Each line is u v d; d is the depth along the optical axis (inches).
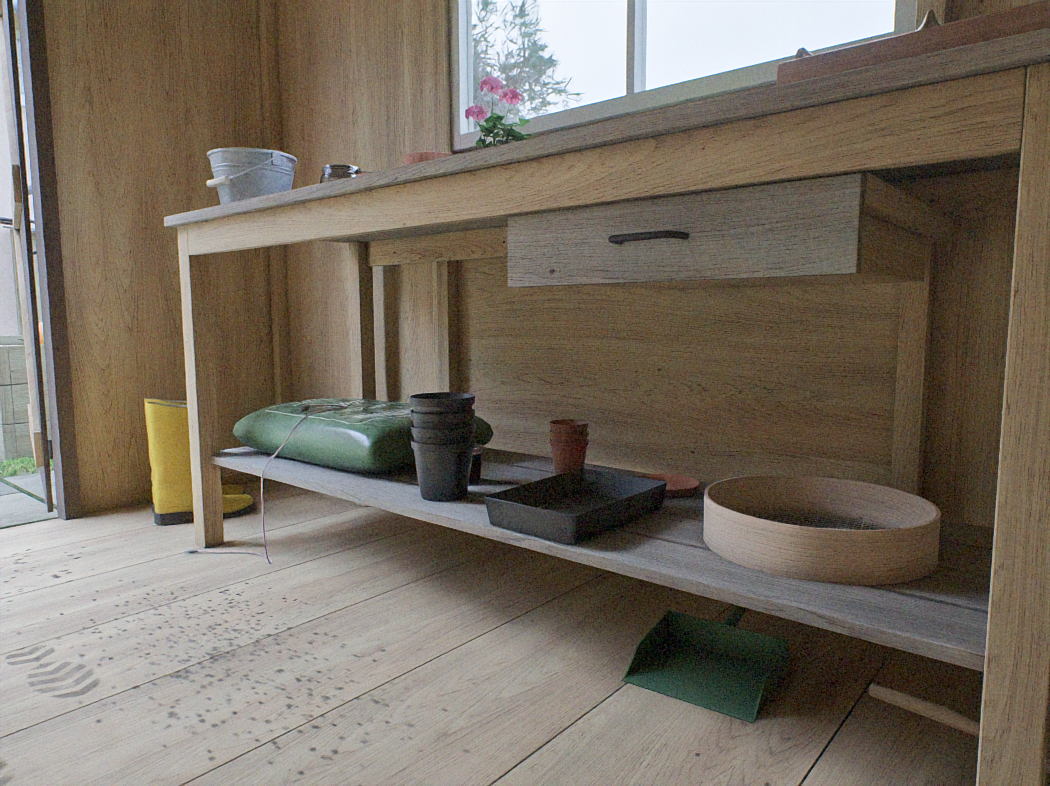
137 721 42.12
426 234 79.34
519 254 43.28
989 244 48.16
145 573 66.54
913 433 50.58
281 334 103.91
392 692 45.25
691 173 35.12
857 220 30.81
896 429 51.28
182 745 39.74
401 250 82.50
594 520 45.14
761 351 59.02
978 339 49.04
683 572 39.40
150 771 37.47
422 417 53.65
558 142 39.25
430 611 57.67
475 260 79.21
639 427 67.31
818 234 31.90
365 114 89.28
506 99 67.83
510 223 43.53
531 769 37.50
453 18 76.90
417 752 39.01
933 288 50.33
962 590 36.66
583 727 41.31
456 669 48.17
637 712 42.85
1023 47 25.63
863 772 37.14
